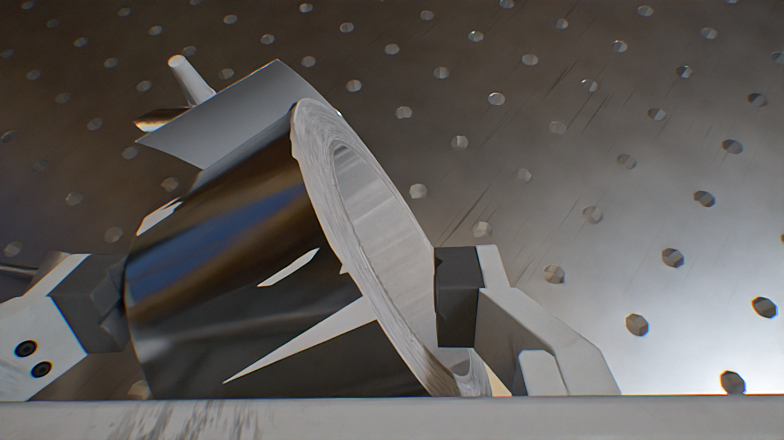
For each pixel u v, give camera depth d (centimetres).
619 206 27.2
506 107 31.7
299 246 8.1
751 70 31.4
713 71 31.7
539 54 34.0
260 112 13.3
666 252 26.1
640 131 29.7
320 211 8.1
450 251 9.6
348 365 8.0
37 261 28.9
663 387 22.2
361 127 32.0
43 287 9.0
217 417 5.4
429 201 28.5
